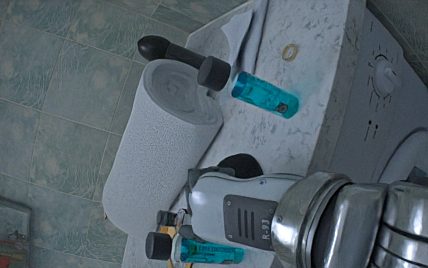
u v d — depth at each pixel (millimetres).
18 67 536
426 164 405
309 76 262
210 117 406
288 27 316
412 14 281
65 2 563
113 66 659
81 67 621
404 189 87
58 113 612
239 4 470
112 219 501
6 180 558
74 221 666
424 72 419
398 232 85
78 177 659
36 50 553
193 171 229
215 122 402
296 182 151
